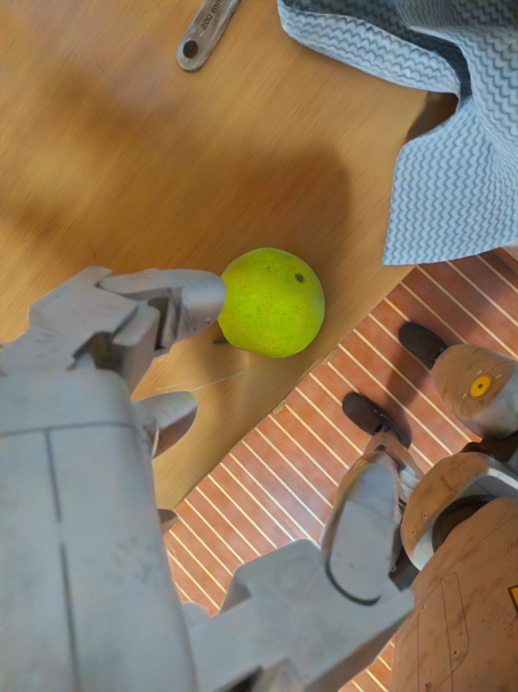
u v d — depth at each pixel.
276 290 0.252
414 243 0.293
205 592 1.369
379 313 1.171
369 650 0.099
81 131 0.348
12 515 0.064
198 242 0.332
